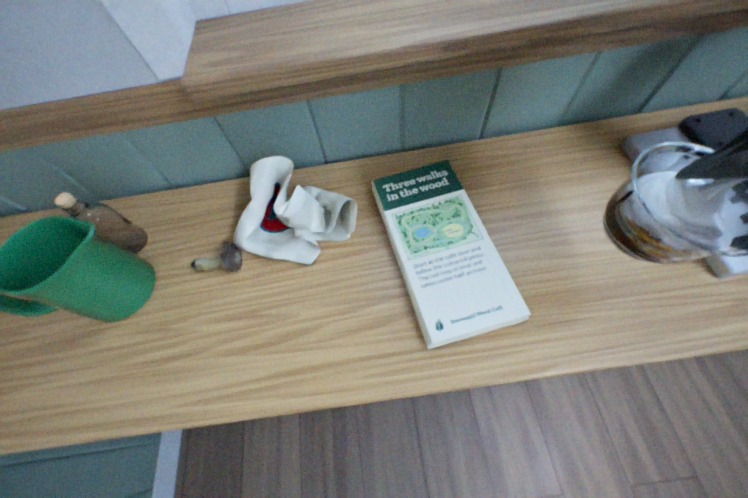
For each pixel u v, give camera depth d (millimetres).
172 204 444
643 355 304
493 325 308
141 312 374
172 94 340
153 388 333
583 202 385
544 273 349
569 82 392
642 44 359
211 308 368
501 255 364
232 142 410
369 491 921
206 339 351
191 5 319
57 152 389
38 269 331
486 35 277
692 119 391
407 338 332
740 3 280
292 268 381
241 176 466
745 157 153
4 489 570
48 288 286
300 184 439
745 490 846
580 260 352
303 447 986
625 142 408
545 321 326
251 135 404
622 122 435
